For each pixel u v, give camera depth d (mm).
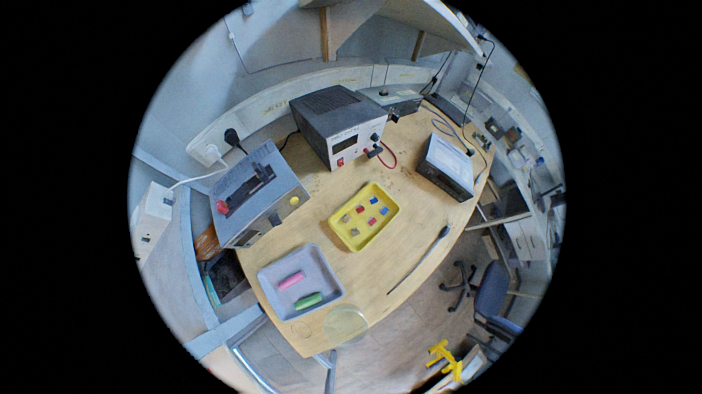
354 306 207
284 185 197
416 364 514
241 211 179
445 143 307
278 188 195
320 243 252
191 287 94
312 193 291
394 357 583
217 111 169
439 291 817
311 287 217
